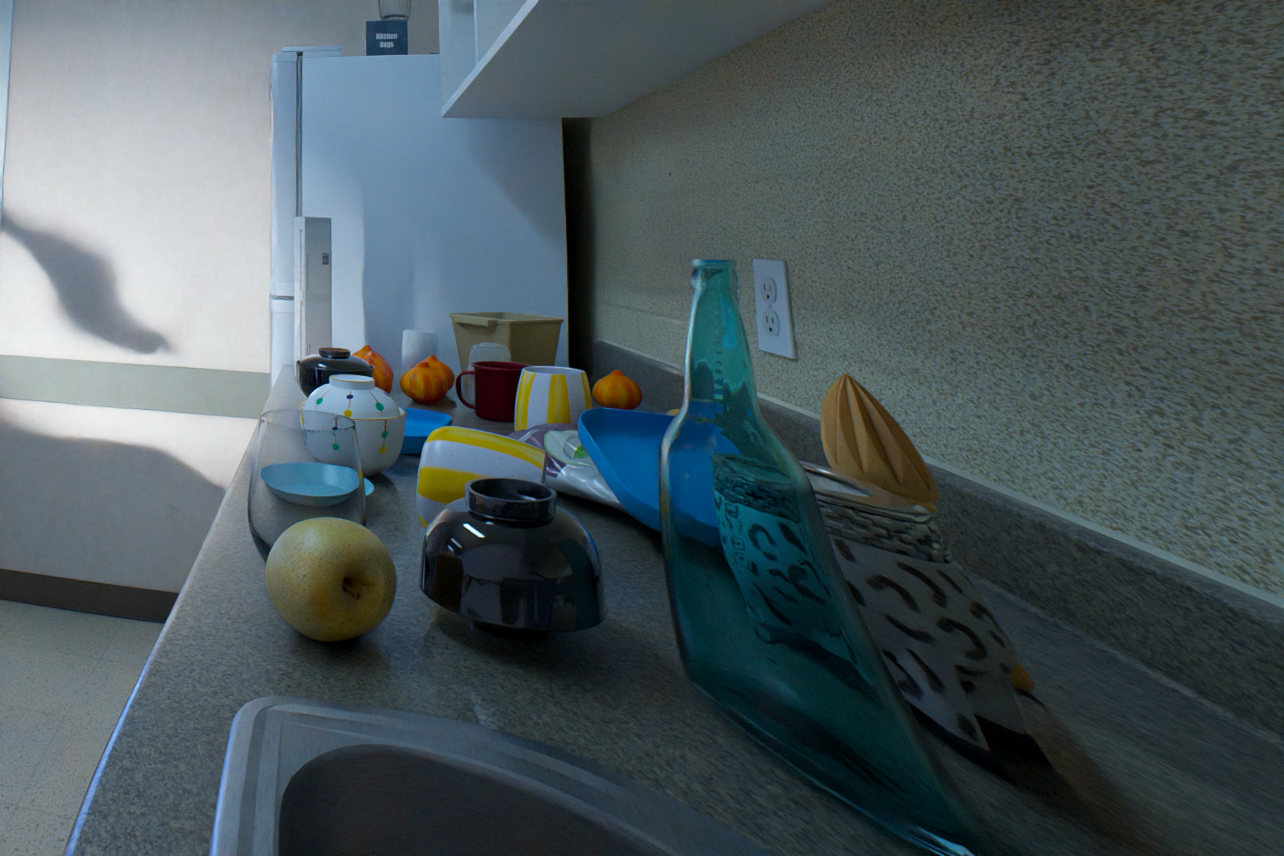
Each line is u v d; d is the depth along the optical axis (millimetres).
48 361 2577
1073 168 636
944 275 708
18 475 2557
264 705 408
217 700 424
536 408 984
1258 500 615
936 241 711
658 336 1276
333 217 1738
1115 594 655
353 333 1692
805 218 861
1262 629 613
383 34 1878
